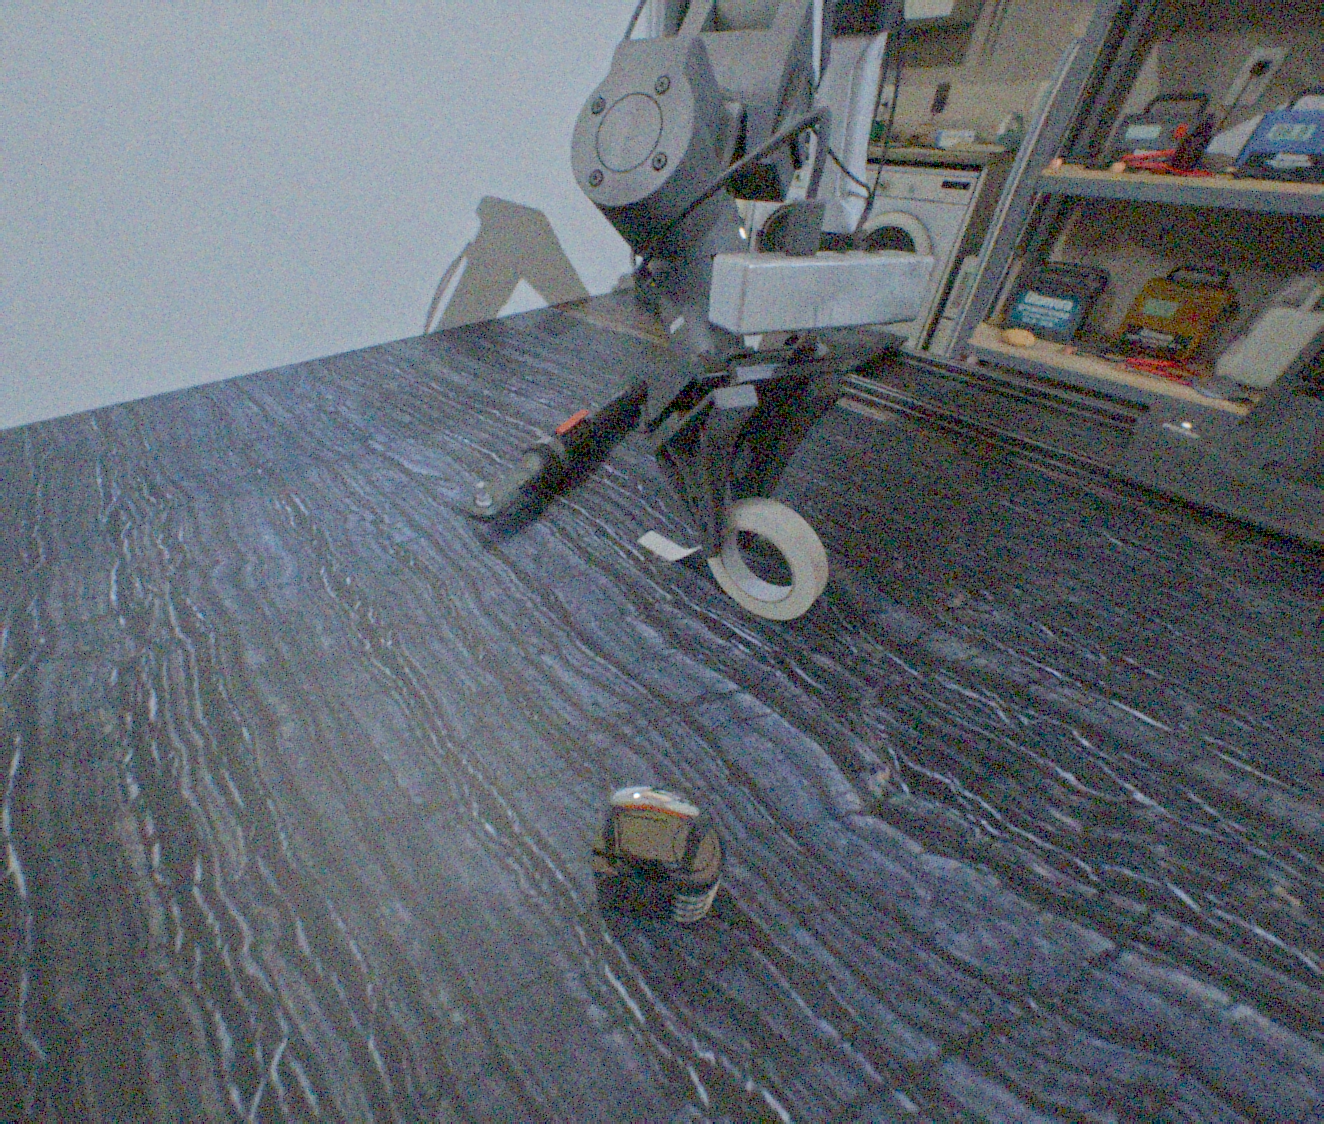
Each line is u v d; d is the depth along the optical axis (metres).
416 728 0.260
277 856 0.215
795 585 0.287
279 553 0.362
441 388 0.584
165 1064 0.167
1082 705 0.277
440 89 0.603
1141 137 1.339
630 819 0.175
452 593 0.334
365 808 0.230
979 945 0.195
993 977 0.188
